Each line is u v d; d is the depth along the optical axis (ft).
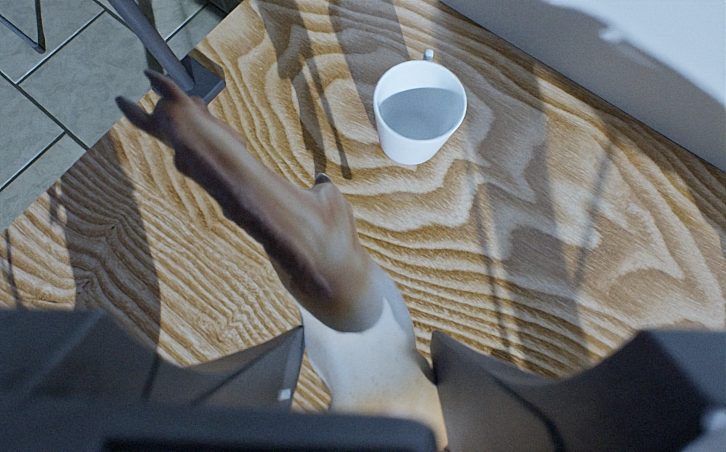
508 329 1.098
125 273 1.143
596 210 1.191
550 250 1.158
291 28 1.373
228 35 1.366
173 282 1.135
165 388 0.176
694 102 1.101
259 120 1.276
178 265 1.149
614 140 1.254
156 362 0.167
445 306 1.115
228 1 4.131
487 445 0.274
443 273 1.140
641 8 0.991
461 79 1.316
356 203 1.199
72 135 4.050
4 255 1.158
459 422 0.348
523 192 1.207
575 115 1.278
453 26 1.373
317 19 1.383
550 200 1.200
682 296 1.121
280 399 0.372
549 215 1.187
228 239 1.169
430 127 1.214
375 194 1.206
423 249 1.160
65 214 1.192
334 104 1.291
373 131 1.264
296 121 1.275
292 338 0.411
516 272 1.141
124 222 1.184
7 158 3.975
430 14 1.388
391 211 1.192
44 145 4.011
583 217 1.185
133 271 1.144
